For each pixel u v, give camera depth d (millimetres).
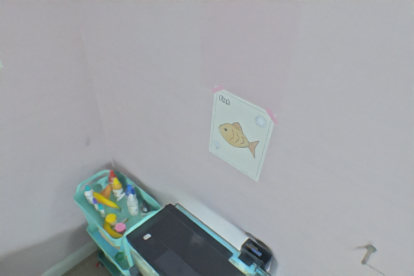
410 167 587
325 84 632
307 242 910
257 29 685
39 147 1417
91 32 1245
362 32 535
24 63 1198
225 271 953
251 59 737
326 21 570
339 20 553
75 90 1423
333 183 738
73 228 1835
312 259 931
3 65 1146
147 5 914
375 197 673
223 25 747
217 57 813
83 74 1416
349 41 558
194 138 1076
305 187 810
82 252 1981
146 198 1534
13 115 1259
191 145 1111
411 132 556
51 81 1315
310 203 824
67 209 1727
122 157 1669
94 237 1700
